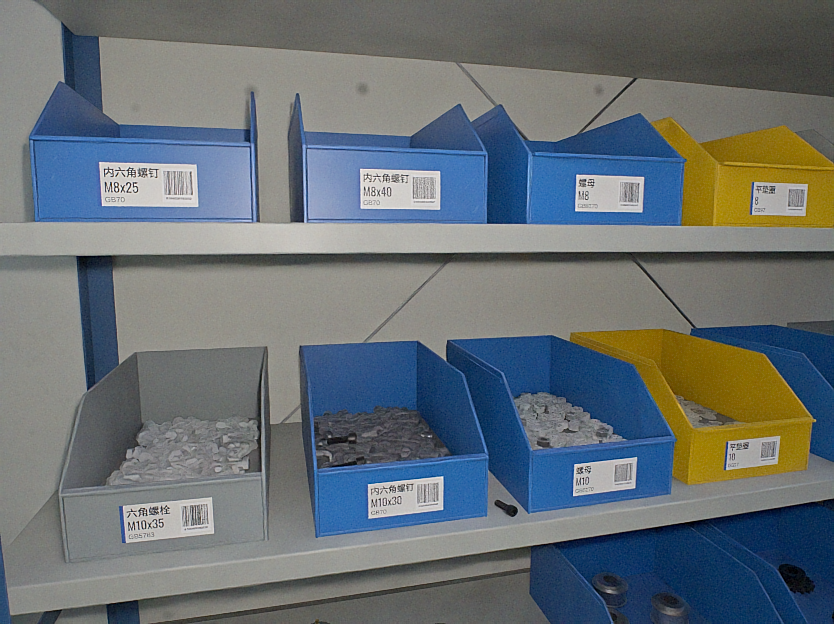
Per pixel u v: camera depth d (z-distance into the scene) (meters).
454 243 0.587
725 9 0.746
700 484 0.751
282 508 0.685
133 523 0.574
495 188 0.722
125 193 0.536
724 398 0.943
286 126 0.952
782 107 1.192
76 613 0.967
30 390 0.906
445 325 1.067
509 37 0.865
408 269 1.035
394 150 0.585
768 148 0.841
